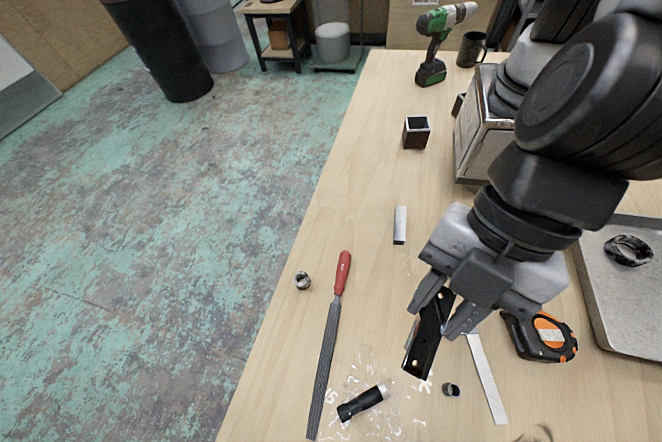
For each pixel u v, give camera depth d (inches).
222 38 108.40
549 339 16.56
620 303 18.89
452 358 18.25
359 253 23.45
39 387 52.84
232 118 98.12
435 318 10.48
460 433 16.03
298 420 17.23
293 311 21.22
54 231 75.97
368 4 99.84
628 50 4.28
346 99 97.11
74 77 127.48
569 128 5.01
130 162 89.98
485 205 7.14
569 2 13.39
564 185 6.01
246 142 89.32
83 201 81.68
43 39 114.53
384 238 24.02
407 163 28.88
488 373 17.39
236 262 63.94
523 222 6.36
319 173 77.59
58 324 59.92
